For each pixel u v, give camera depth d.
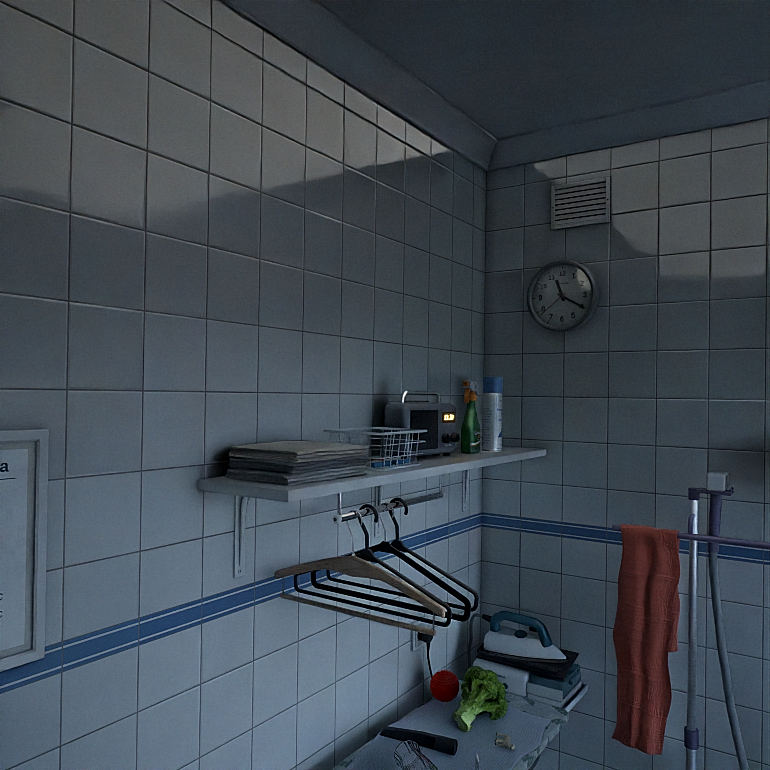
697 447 2.062
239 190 1.465
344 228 1.774
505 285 2.425
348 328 1.792
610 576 2.202
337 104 1.746
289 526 1.606
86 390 1.172
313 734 1.685
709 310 2.049
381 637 1.931
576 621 2.263
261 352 1.524
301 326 1.636
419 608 1.465
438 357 2.192
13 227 1.067
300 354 1.634
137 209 1.254
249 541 1.498
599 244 2.238
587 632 2.241
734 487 2.004
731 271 2.017
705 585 2.044
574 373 2.279
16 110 1.069
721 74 1.874
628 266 2.185
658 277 2.133
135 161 1.250
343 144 1.768
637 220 2.171
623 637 1.943
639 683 1.911
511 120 2.206
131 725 1.251
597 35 1.681
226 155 1.434
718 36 1.678
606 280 2.224
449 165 2.244
